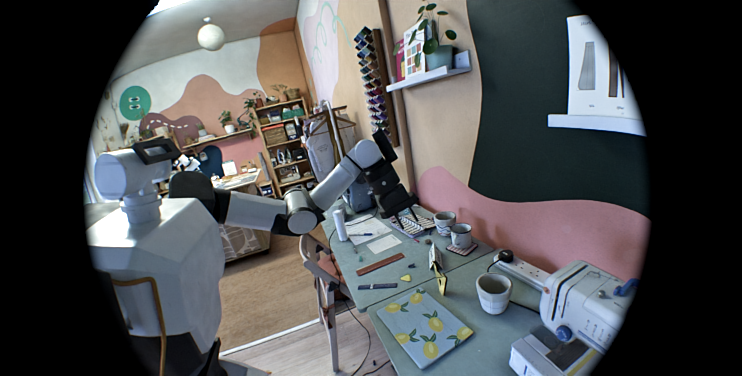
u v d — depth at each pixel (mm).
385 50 1371
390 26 1323
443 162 1267
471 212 1170
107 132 3214
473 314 715
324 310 1227
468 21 826
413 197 707
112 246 263
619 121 410
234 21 3173
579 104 549
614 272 588
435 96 1162
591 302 341
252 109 3966
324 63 2798
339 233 1289
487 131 925
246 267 2709
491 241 1090
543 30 593
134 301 262
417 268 976
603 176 570
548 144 702
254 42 4011
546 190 755
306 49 3585
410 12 1117
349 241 1291
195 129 4064
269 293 2193
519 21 649
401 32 1248
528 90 708
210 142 4202
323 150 2245
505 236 996
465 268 916
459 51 922
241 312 2006
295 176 4589
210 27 2763
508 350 580
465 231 1069
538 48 628
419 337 671
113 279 244
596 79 482
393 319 753
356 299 882
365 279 978
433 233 1197
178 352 336
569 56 555
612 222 572
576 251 701
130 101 3565
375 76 1425
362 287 932
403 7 1153
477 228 1161
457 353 610
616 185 541
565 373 408
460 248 1026
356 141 2506
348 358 1441
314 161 2277
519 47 683
